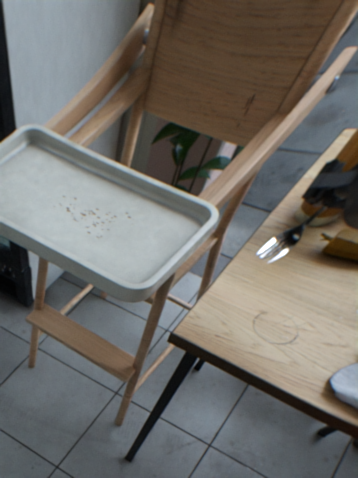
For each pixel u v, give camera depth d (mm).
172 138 1211
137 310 1540
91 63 1067
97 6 1020
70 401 1355
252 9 745
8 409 1344
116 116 819
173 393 775
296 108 709
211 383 1381
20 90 904
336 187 433
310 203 480
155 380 1390
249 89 776
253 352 571
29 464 1249
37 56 913
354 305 607
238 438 1282
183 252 578
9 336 1489
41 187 686
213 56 785
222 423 1308
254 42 754
